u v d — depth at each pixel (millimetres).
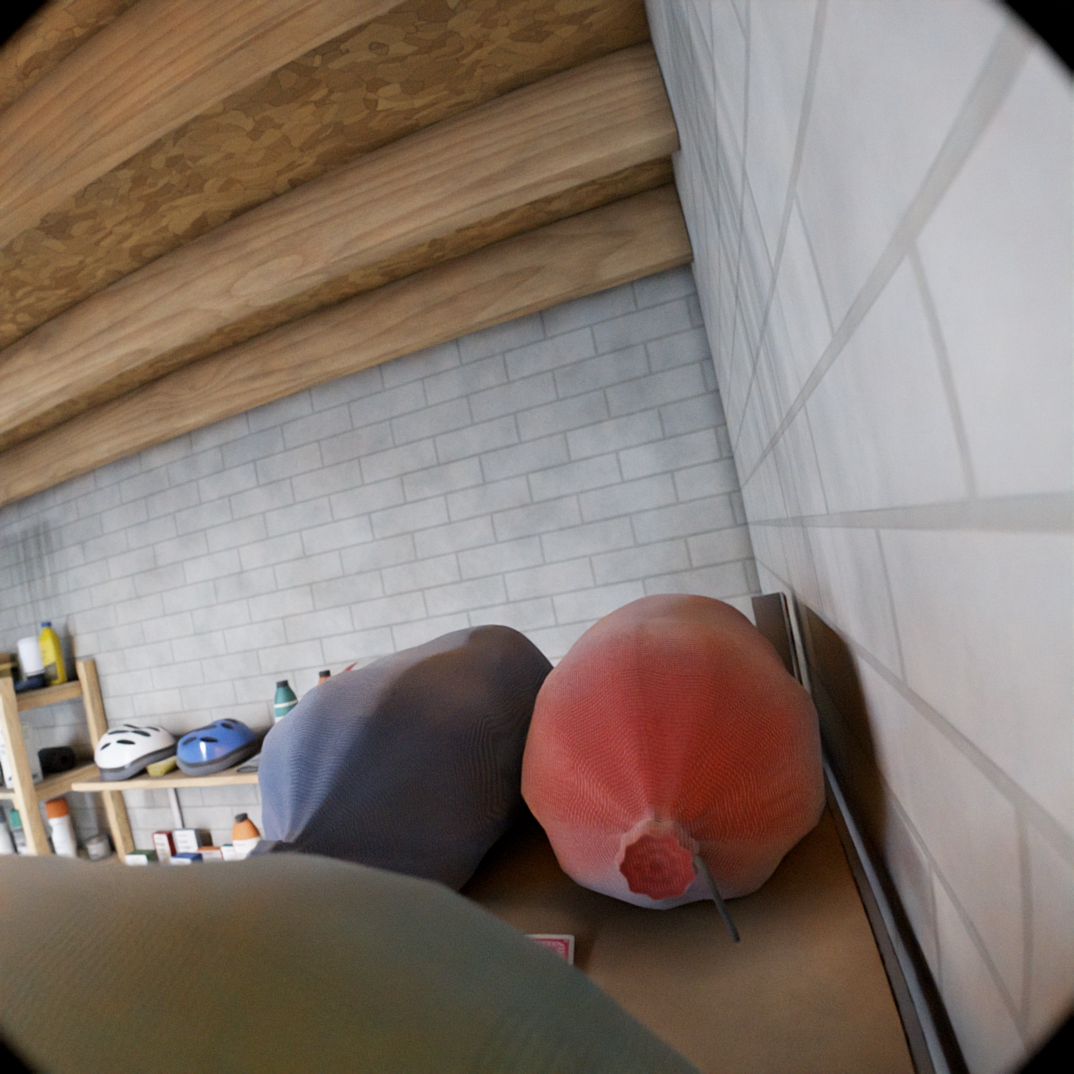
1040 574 121
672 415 1403
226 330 1406
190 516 1830
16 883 91
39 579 2062
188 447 1825
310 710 433
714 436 1377
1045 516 114
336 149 896
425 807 398
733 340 748
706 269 921
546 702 390
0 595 2141
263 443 1740
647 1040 103
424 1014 78
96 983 72
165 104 558
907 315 167
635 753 329
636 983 310
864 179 172
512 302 1274
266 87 741
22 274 977
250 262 990
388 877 132
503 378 1520
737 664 364
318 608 1700
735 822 317
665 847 277
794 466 466
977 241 116
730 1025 264
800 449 419
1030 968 143
